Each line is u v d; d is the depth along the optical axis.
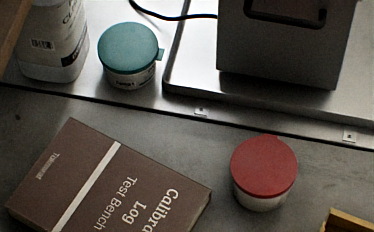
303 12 0.977
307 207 1.026
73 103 1.106
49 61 1.077
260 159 0.998
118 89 1.118
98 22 1.179
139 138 1.078
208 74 1.128
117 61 1.078
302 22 0.953
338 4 0.951
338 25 0.983
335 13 0.966
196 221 1.014
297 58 1.055
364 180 1.046
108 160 1.026
